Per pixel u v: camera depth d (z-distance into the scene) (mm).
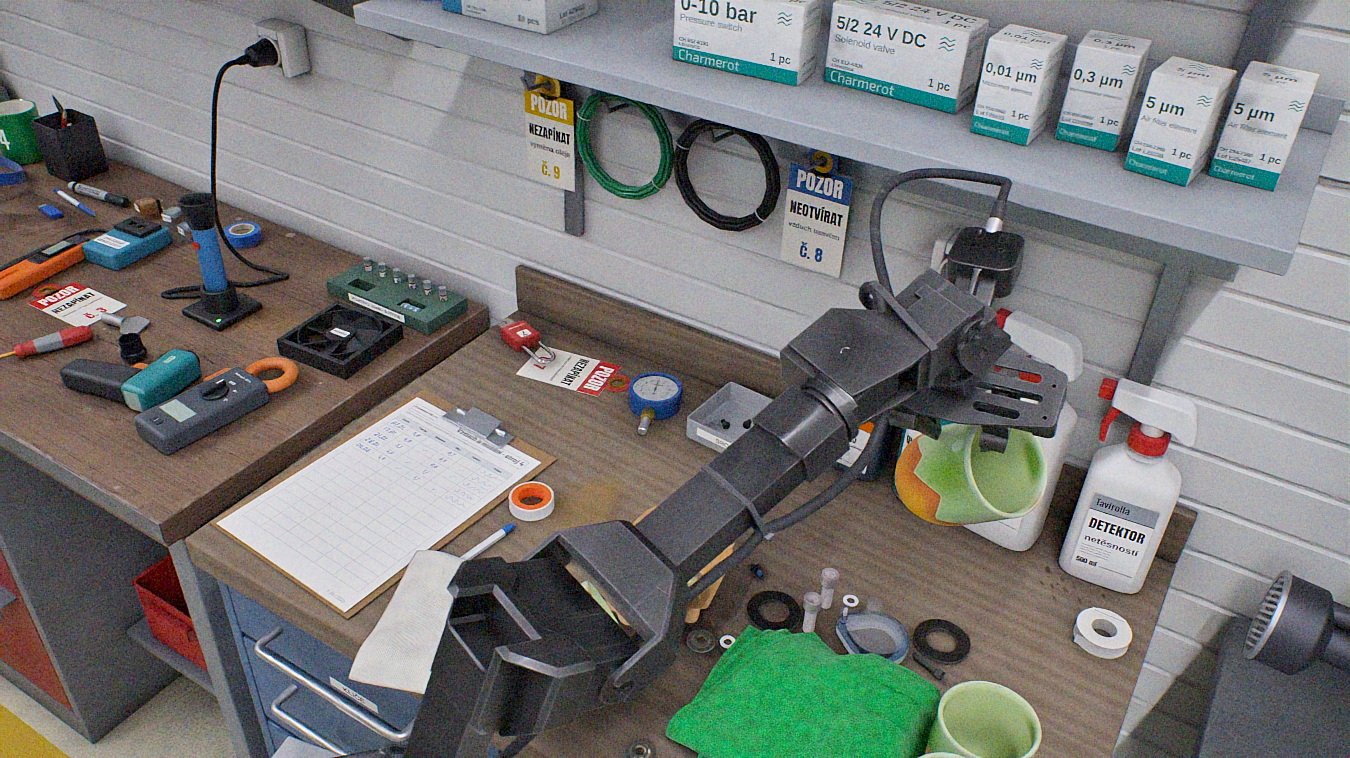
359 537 1181
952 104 918
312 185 1726
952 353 676
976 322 664
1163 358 1111
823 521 1236
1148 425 1066
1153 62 964
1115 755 1404
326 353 1475
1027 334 1094
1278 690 1113
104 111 1944
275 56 1548
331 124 1629
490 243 1569
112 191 1881
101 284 1632
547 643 546
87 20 1837
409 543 1177
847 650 1083
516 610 563
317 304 1608
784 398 654
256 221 1811
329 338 1495
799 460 625
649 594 585
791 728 966
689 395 1423
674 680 1045
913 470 885
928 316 661
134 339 1471
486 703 544
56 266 1642
